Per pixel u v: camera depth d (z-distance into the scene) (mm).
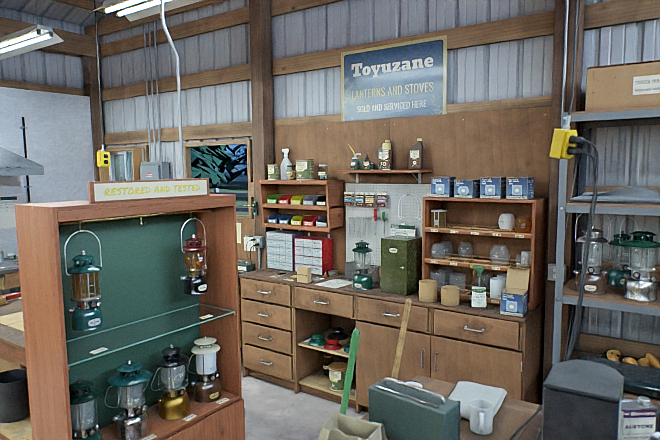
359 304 3671
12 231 5498
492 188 3317
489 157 3545
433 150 3780
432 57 3728
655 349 3084
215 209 2910
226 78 4963
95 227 2507
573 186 3068
